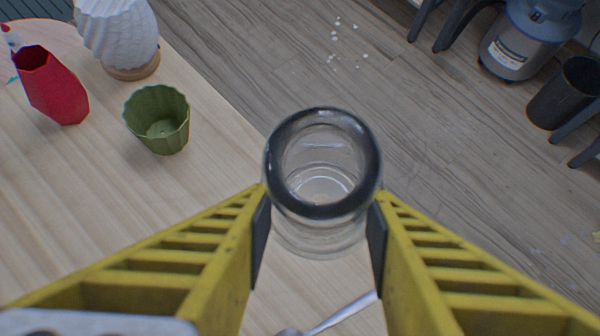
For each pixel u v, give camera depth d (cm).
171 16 191.1
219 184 61.5
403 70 188.5
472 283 6.6
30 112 64.1
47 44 101.2
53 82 55.6
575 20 160.6
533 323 5.8
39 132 62.8
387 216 9.4
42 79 54.4
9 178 59.4
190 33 187.9
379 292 9.3
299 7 199.7
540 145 177.1
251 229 9.1
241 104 174.2
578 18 161.5
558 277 153.4
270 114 173.2
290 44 189.8
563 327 5.8
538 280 152.3
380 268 9.1
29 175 59.8
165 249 7.7
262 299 55.1
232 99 174.9
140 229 57.8
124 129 64.1
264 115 172.8
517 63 174.5
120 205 59.0
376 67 188.0
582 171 173.2
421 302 6.0
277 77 181.5
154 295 6.0
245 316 54.1
